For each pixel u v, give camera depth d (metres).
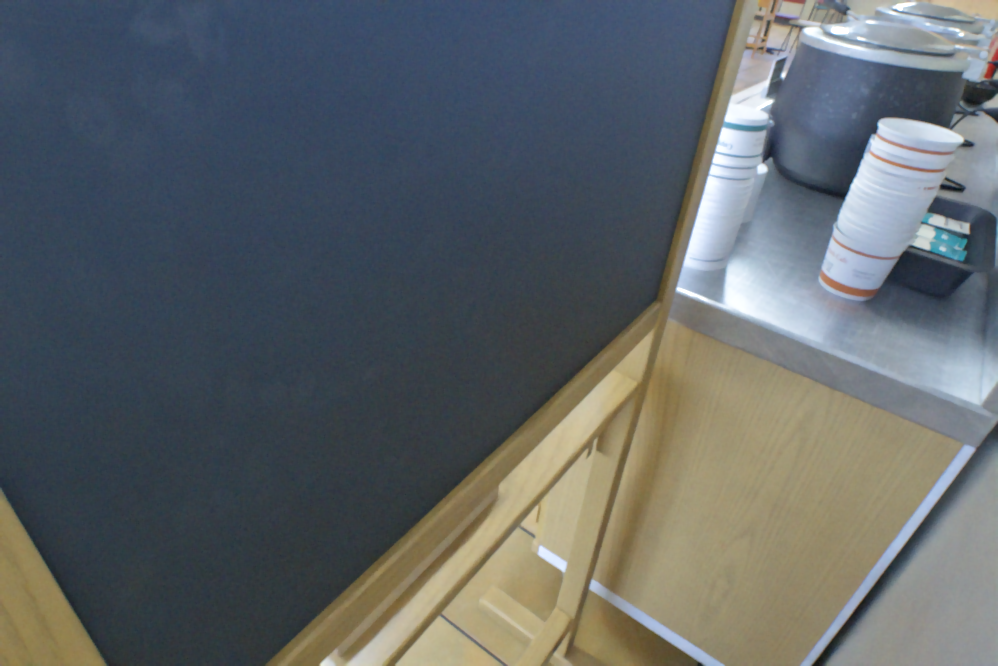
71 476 0.210
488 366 0.444
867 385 0.745
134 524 0.240
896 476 0.779
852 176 1.160
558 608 1.183
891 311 0.846
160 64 0.180
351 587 0.405
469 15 0.280
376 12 0.237
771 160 1.372
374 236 0.288
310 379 0.292
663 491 1.031
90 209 0.180
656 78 0.483
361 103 0.249
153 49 0.177
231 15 0.191
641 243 0.618
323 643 0.390
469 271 0.370
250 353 0.254
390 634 0.511
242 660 0.338
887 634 0.773
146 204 0.194
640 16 0.419
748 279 0.885
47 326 0.184
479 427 0.474
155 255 0.203
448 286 0.358
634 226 0.580
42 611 0.210
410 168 0.290
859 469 0.805
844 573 0.889
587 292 0.548
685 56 0.514
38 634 0.212
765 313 0.809
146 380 0.219
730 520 0.973
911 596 0.753
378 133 0.264
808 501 0.873
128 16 0.168
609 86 0.423
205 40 0.188
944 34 1.390
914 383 0.713
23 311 0.176
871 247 0.807
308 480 0.322
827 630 0.955
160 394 0.226
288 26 0.209
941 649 0.591
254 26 0.199
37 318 0.180
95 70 0.167
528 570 1.469
